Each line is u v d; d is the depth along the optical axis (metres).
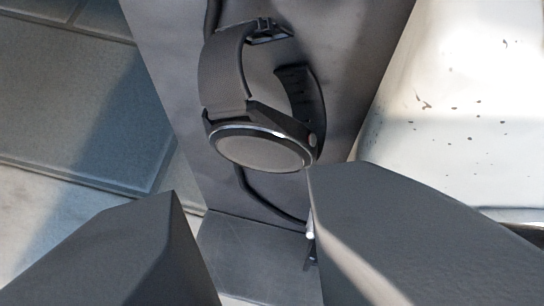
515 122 0.094
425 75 0.090
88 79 0.489
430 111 0.098
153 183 0.449
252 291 0.391
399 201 0.052
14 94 0.469
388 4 0.134
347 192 0.058
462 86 0.087
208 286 0.078
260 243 0.411
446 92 0.090
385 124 0.117
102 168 0.445
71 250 0.053
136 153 0.457
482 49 0.080
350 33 0.151
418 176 0.131
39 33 0.510
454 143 0.108
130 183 0.442
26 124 0.455
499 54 0.080
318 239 0.051
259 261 0.403
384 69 0.165
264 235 0.415
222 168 0.308
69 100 0.475
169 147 0.469
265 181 0.312
